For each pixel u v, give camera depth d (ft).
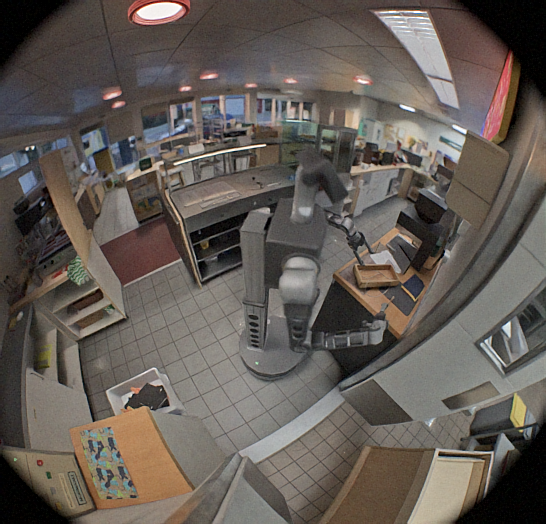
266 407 4.254
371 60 3.262
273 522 0.845
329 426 3.715
